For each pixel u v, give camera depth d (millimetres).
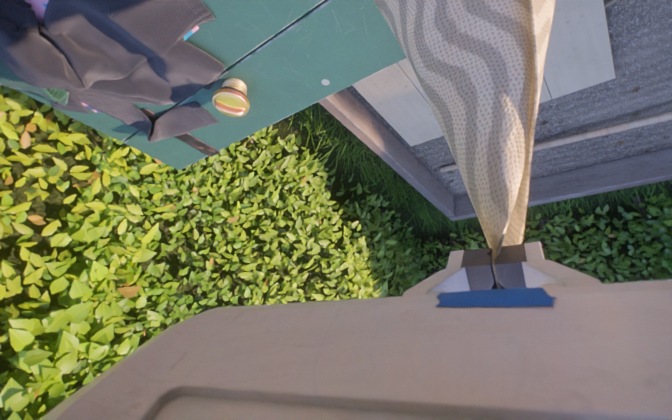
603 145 1484
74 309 816
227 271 1334
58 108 637
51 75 474
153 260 1157
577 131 1421
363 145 1591
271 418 74
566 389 58
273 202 1295
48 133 945
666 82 1175
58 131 844
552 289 84
